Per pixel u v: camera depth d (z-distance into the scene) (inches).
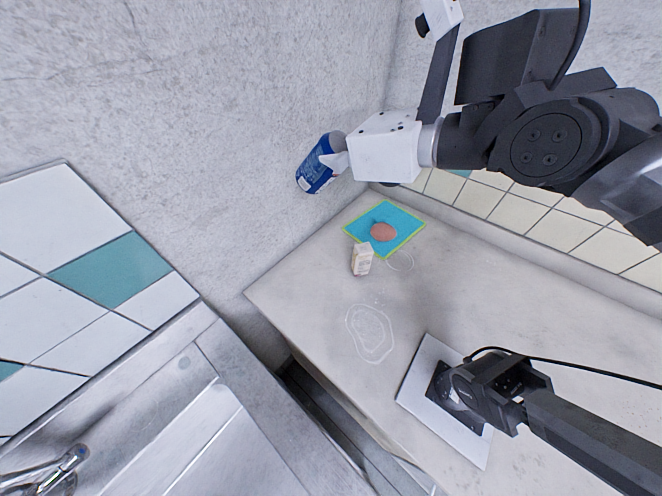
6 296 9.28
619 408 15.79
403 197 30.04
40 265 9.60
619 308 20.67
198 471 21.09
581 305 20.89
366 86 20.97
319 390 46.47
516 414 10.06
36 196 8.52
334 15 14.68
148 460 15.53
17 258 8.96
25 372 11.17
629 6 12.58
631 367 17.48
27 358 10.93
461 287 22.25
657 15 12.22
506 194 22.08
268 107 14.39
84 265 10.83
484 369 12.01
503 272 23.36
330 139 12.67
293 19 12.80
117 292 12.68
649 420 15.34
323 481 13.59
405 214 29.19
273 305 21.15
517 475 13.68
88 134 8.95
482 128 7.63
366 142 10.19
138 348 15.36
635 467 6.74
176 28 9.35
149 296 14.35
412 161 9.63
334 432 42.06
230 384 16.96
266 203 18.65
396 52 21.17
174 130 11.11
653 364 17.60
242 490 20.27
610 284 20.67
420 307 20.90
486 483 13.47
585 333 19.21
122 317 13.67
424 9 6.87
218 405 19.85
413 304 21.10
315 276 23.23
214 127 12.48
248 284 22.48
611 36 13.50
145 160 10.82
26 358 10.90
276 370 44.29
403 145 9.31
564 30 6.16
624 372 17.26
